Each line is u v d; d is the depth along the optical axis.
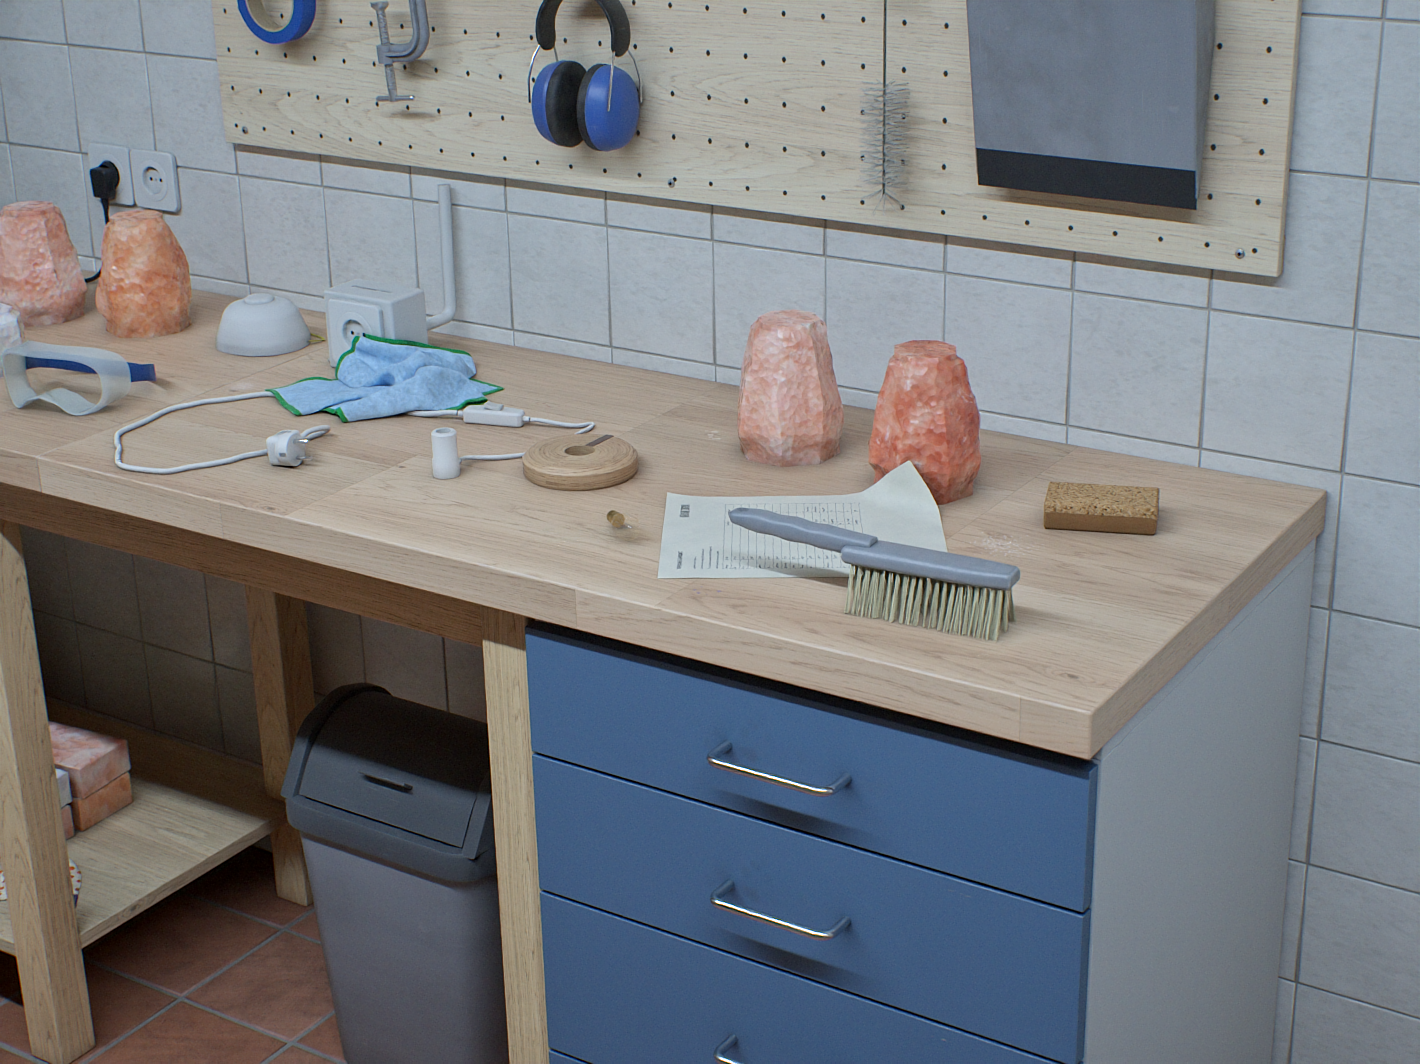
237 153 2.973
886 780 1.971
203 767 3.319
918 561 1.960
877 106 2.395
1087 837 1.874
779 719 2.015
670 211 2.615
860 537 1.993
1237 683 2.147
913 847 1.978
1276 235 2.197
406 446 2.456
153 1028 2.987
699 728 2.072
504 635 2.201
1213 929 2.233
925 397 2.224
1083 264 2.344
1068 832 1.881
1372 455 2.237
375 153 2.812
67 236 2.943
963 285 2.431
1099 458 2.373
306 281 2.980
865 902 2.030
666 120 2.552
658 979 2.210
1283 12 2.122
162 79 3.006
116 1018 3.009
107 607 3.444
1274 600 2.201
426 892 2.668
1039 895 1.919
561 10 2.583
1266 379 2.273
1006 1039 1.991
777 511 2.243
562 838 2.220
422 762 2.681
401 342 2.668
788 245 2.539
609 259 2.687
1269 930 2.414
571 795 2.193
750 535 2.183
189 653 3.370
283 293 3.011
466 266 2.816
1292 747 2.357
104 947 3.177
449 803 2.641
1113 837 1.924
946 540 2.163
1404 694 2.302
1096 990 1.961
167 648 3.399
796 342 2.333
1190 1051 2.243
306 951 3.157
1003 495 2.275
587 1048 2.300
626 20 2.500
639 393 2.616
